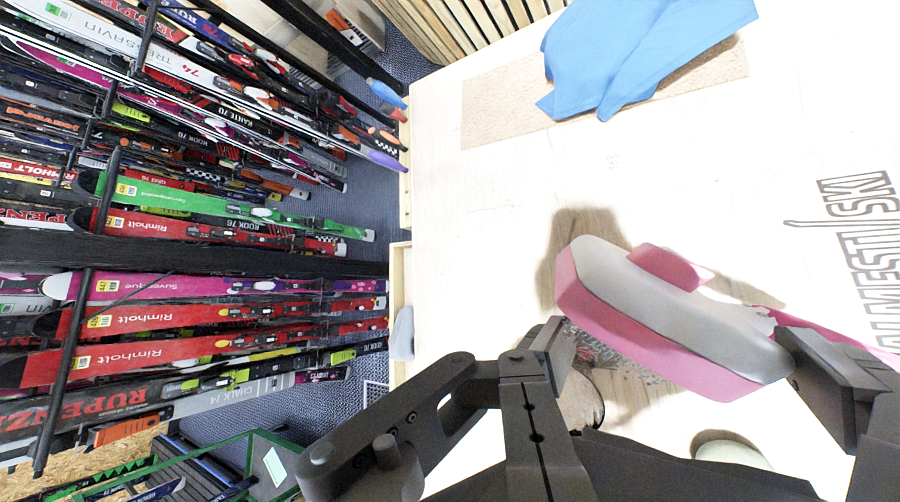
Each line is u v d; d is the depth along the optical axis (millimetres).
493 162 564
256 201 2765
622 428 386
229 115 1322
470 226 567
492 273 525
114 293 804
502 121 565
